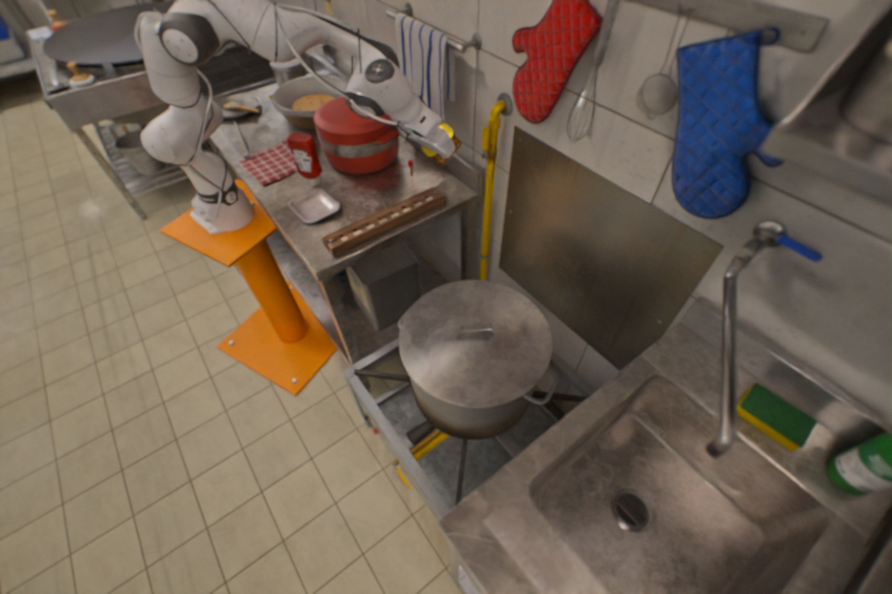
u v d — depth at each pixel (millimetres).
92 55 2155
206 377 1857
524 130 1113
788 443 757
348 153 1362
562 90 914
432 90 1234
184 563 1409
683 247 895
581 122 954
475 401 985
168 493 1551
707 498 902
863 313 688
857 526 688
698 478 928
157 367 1896
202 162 1224
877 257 637
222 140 1604
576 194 1070
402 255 1621
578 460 958
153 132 1098
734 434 572
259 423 1717
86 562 1416
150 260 2331
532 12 918
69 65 1968
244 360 1894
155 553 1429
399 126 1066
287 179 1435
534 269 1382
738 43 615
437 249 1940
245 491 1551
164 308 2111
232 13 895
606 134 916
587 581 647
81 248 2403
